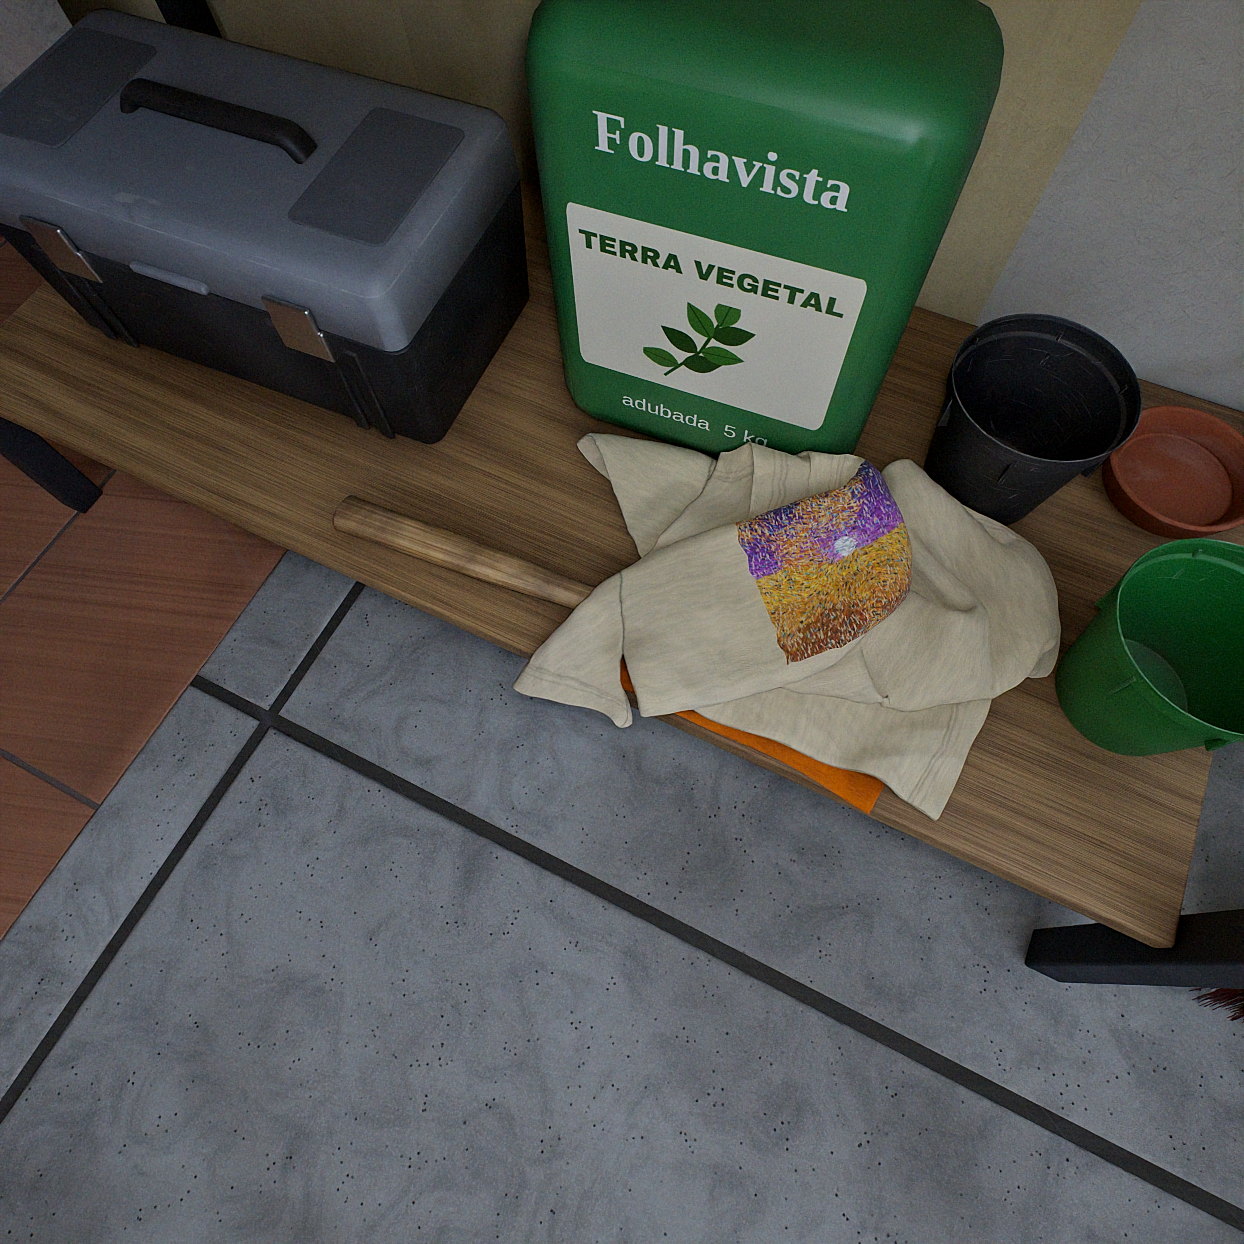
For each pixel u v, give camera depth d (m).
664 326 0.546
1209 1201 0.648
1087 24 0.522
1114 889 0.534
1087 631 0.545
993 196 0.643
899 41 0.381
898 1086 0.684
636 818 0.782
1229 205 0.574
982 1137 0.668
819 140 0.394
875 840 0.767
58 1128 0.689
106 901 0.763
